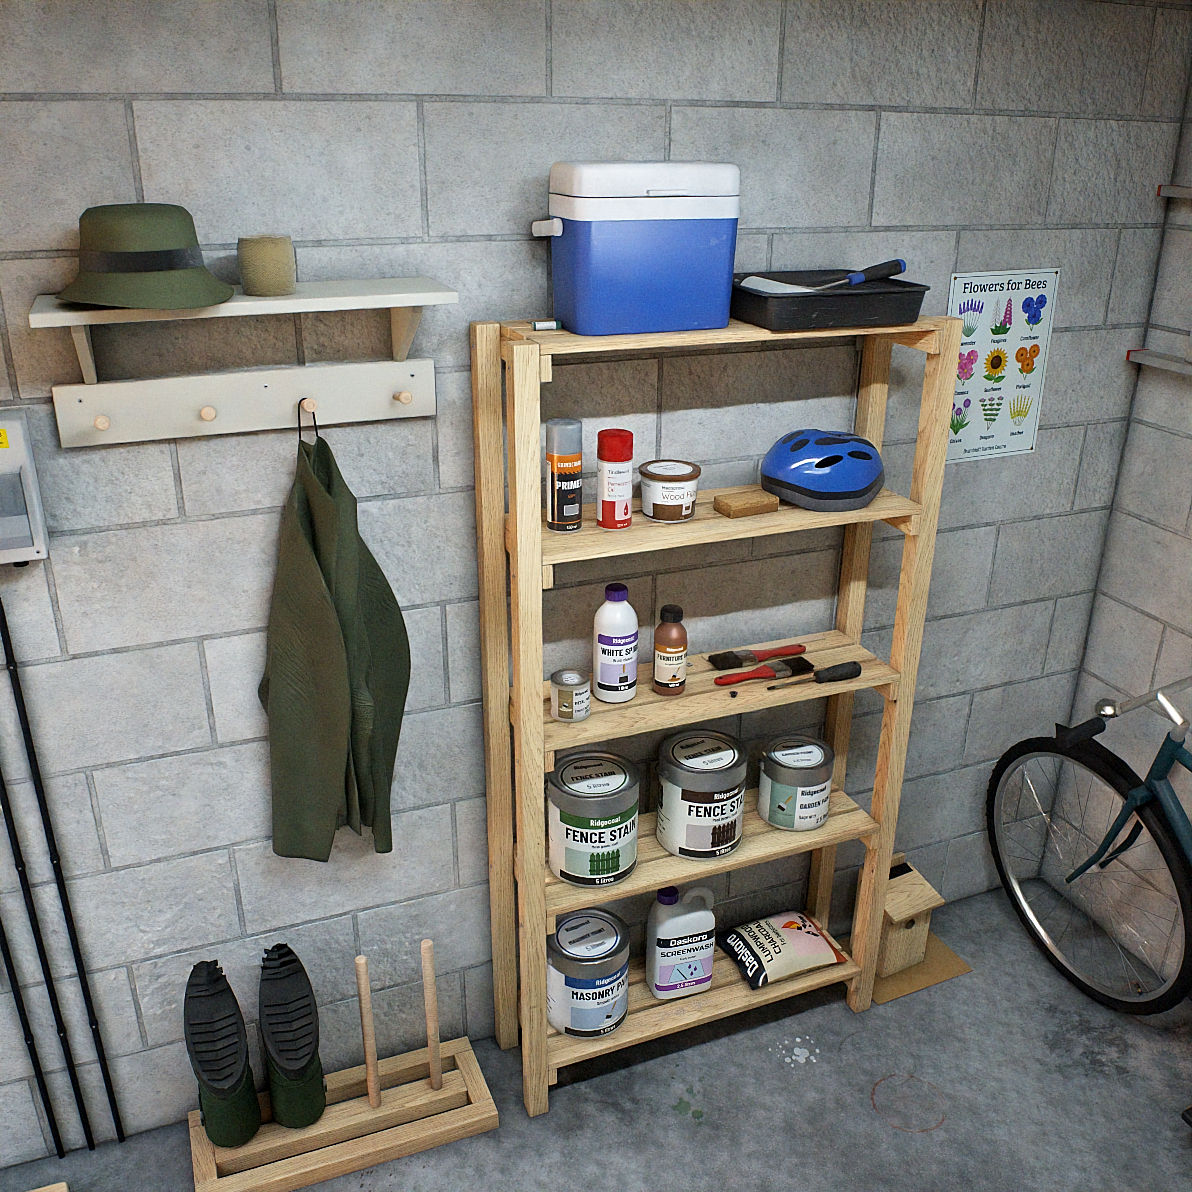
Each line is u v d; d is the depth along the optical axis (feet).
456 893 7.940
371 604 6.834
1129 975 9.230
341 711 6.539
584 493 7.161
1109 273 8.143
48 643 6.217
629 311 6.025
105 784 6.647
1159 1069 8.280
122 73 5.350
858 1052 8.453
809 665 7.616
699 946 8.199
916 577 7.372
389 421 6.503
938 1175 7.431
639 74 6.311
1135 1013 8.466
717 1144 7.666
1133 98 7.658
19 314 5.564
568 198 5.802
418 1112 7.787
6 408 5.699
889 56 6.850
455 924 8.038
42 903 6.768
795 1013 8.832
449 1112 7.717
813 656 7.873
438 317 6.389
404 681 7.155
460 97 6.001
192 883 7.111
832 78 6.762
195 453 6.149
